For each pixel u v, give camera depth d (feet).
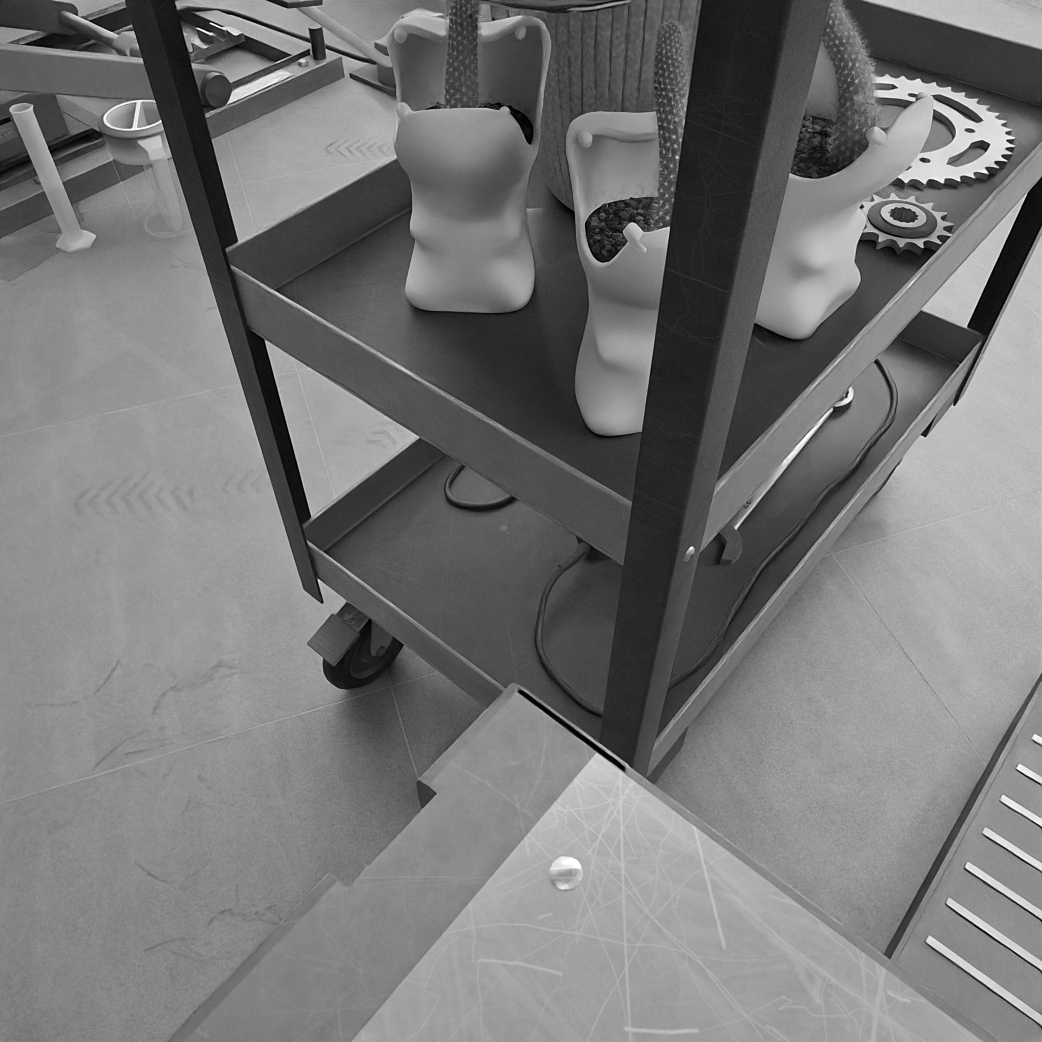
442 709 3.522
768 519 3.275
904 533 4.082
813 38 1.054
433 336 2.289
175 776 3.347
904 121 1.887
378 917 0.863
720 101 1.086
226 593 3.877
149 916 3.030
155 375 4.779
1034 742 3.272
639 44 2.074
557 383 2.174
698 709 2.756
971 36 3.090
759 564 3.122
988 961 2.802
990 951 2.821
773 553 3.149
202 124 2.049
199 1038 0.798
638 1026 0.799
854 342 2.017
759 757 3.391
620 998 0.813
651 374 1.438
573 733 0.985
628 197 1.964
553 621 2.994
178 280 5.318
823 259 2.127
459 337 2.286
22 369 4.812
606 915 0.859
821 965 0.830
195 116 2.026
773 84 1.036
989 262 5.419
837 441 3.528
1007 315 5.092
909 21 3.187
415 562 3.152
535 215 2.643
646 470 1.588
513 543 3.206
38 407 4.623
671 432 1.488
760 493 3.318
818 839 3.193
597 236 1.857
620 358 1.906
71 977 2.911
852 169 1.915
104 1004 2.860
